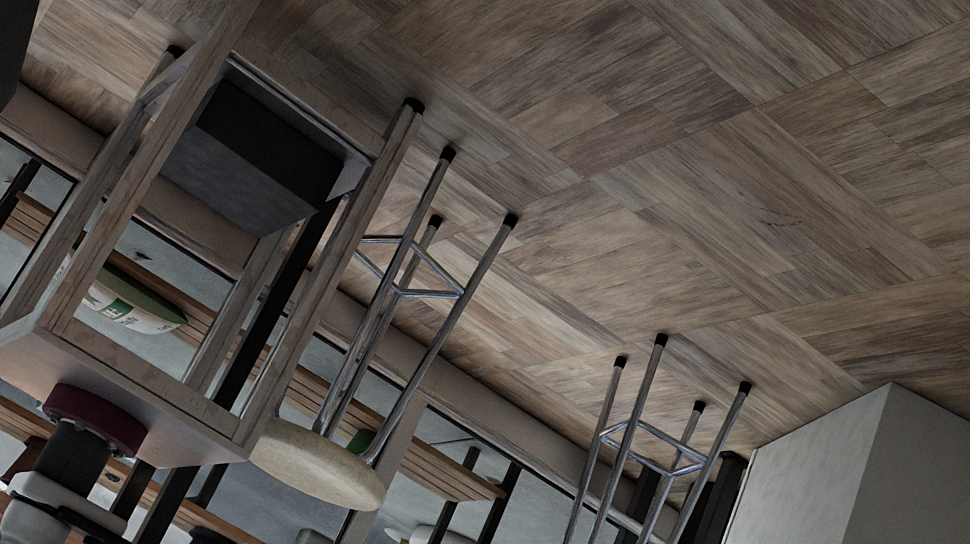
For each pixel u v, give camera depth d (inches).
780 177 83.37
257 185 92.34
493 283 115.58
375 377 151.80
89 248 79.86
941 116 71.99
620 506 144.38
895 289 89.14
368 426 143.41
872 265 87.76
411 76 91.35
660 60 78.09
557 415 137.63
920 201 79.44
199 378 98.84
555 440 141.75
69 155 121.42
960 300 86.99
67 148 121.44
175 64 93.24
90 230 81.04
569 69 82.76
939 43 67.22
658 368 116.62
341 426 147.89
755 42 73.11
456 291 99.65
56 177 138.41
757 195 86.24
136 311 132.65
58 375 84.22
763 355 105.88
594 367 122.44
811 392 108.06
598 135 87.95
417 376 97.14
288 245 127.84
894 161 77.14
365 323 93.41
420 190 105.88
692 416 118.37
